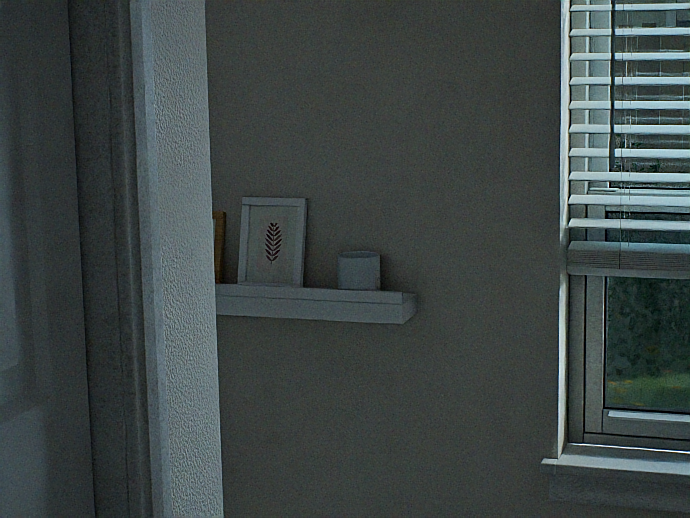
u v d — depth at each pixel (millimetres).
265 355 2775
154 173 1253
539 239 2558
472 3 2523
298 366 2756
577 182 2612
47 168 1166
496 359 2624
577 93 2584
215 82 2709
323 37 2624
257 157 2708
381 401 2713
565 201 2588
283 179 2699
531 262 2570
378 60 2597
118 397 1244
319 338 2732
